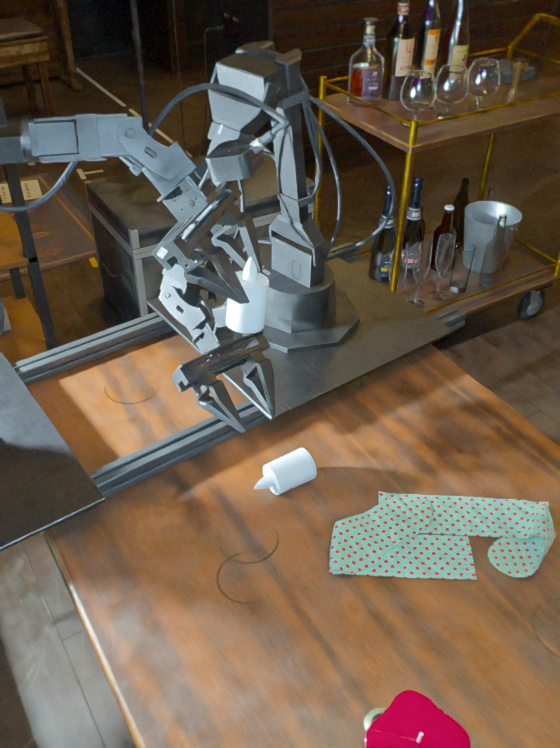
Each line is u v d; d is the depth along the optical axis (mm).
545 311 2679
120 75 4889
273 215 2413
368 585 861
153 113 4310
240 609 834
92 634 808
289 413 1099
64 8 4352
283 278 1180
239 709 742
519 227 3203
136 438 1054
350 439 1056
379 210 3323
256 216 2379
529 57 4125
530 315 2615
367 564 876
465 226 2469
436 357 1213
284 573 873
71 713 1491
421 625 819
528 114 2007
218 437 1039
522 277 2414
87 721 1478
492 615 830
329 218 3255
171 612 830
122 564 881
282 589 855
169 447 996
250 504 957
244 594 849
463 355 2462
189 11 5338
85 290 2764
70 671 1562
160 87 4696
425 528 923
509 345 2510
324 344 1165
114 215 2260
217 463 1016
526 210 3336
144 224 2200
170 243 726
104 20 5060
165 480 990
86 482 936
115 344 1212
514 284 2466
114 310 2659
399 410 1107
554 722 735
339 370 1124
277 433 1065
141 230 2181
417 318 1238
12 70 4616
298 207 1079
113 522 932
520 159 3809
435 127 1921
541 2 3945
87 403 1113
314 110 3557
